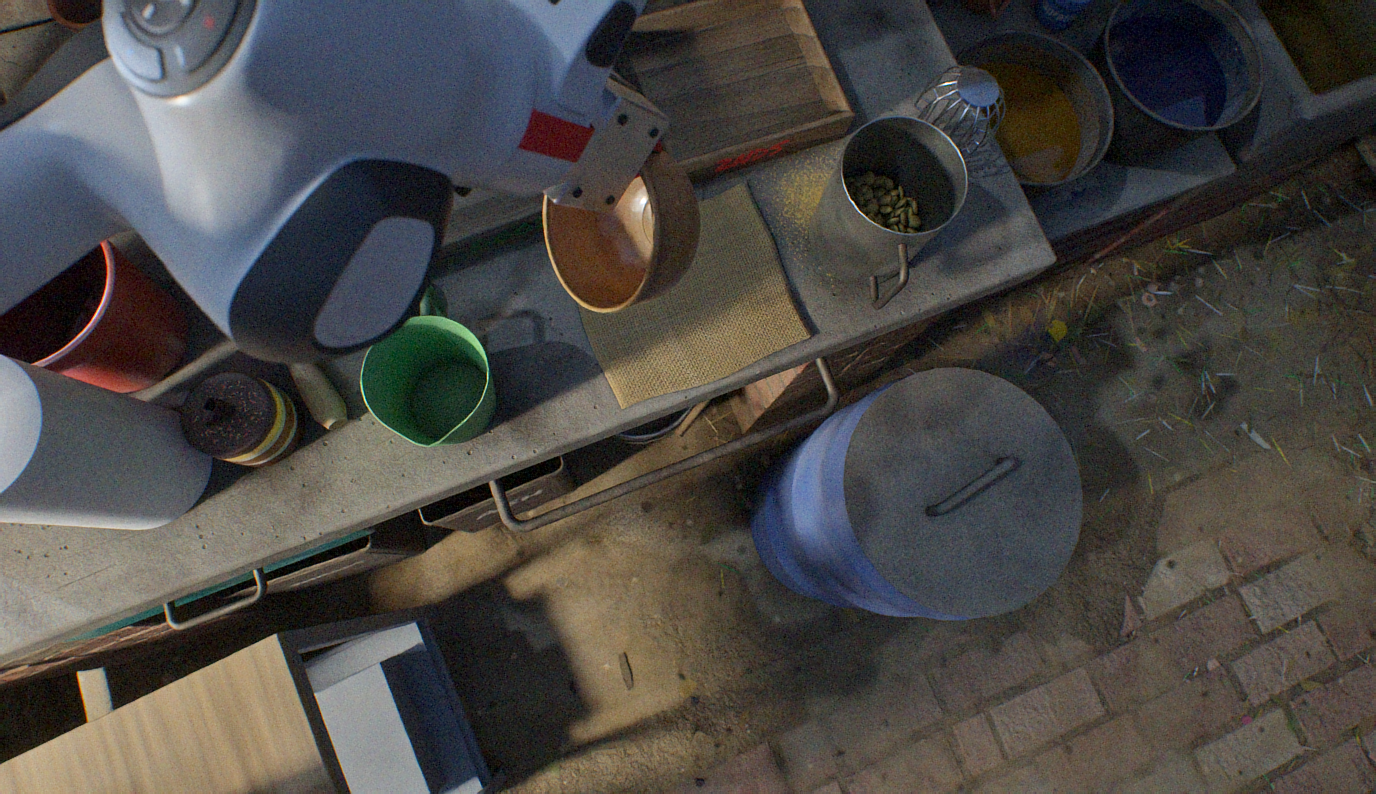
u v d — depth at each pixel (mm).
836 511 1005
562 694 1534
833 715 1575
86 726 799
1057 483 993
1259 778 1629
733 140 892
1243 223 1938
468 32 289
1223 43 1275
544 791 1489
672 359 830
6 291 323
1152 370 1819
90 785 787
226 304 289
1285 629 1709
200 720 810
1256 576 1732
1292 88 1263
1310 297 1906
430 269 327
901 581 946
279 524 757
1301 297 1903
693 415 1434
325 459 775
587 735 1521
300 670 854
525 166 351
